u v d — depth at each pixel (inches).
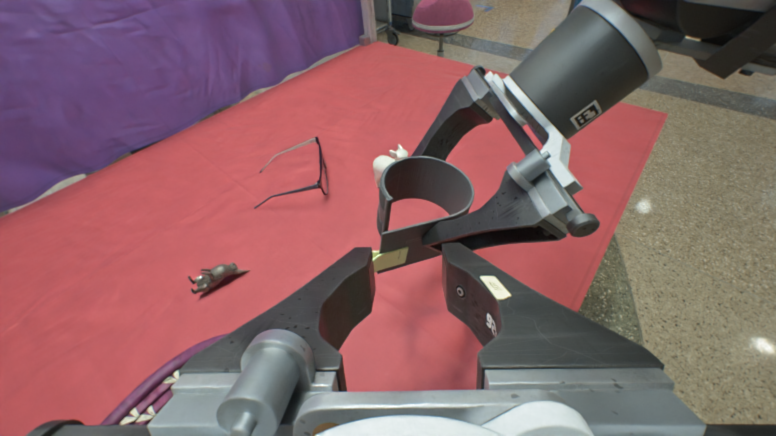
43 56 19.89
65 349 14.73
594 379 2.57
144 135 25.98
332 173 22.23
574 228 5.26
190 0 24.10
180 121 27.26
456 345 13.64
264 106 29.71
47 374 14.00
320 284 4.41
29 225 20.67
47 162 22.61
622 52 5.46
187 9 24.28
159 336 14.84
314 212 19.72
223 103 30.03
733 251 48.97
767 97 77.13
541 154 5.77
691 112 75.06
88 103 22.55
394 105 28.19
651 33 6.06
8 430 12.61
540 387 2.57
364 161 22.92
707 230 51.94
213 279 15.70
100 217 20.74
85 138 23.06
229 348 3.18
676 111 75.77
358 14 37.12
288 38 31.97
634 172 20.22
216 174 23.05
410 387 12.65
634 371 2.62
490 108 8.86
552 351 2.86
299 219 19.40
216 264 17.48
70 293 16.83
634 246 50.78
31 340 15.15
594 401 2.45
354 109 28.18
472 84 9.20
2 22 18.11
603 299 45.10
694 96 79.71
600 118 24.60
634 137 22.68
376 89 30.54
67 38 20.20
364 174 21.92
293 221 19.31
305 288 4.32
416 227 7.80
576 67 5.81
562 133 6.60
